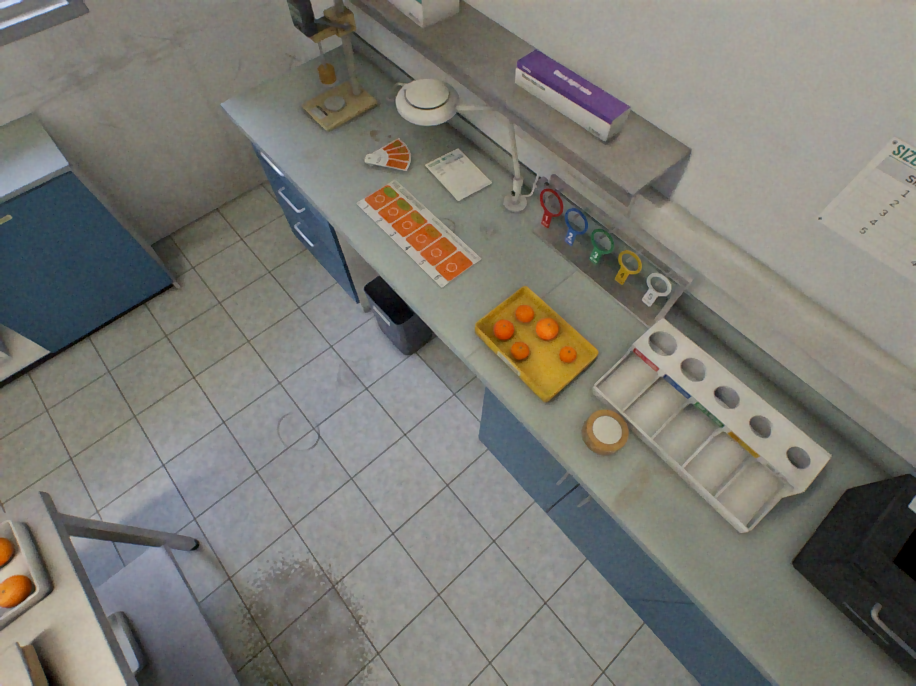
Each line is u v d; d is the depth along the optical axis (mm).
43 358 2366
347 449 2187
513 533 2025
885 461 1229
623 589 1736
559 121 1180
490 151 1748
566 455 1269
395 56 1883
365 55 2028
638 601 1677
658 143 1145
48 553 1187
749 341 1345
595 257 1408
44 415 2259
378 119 1864
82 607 1134
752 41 911
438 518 2052
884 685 1041
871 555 977
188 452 2180
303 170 1740
